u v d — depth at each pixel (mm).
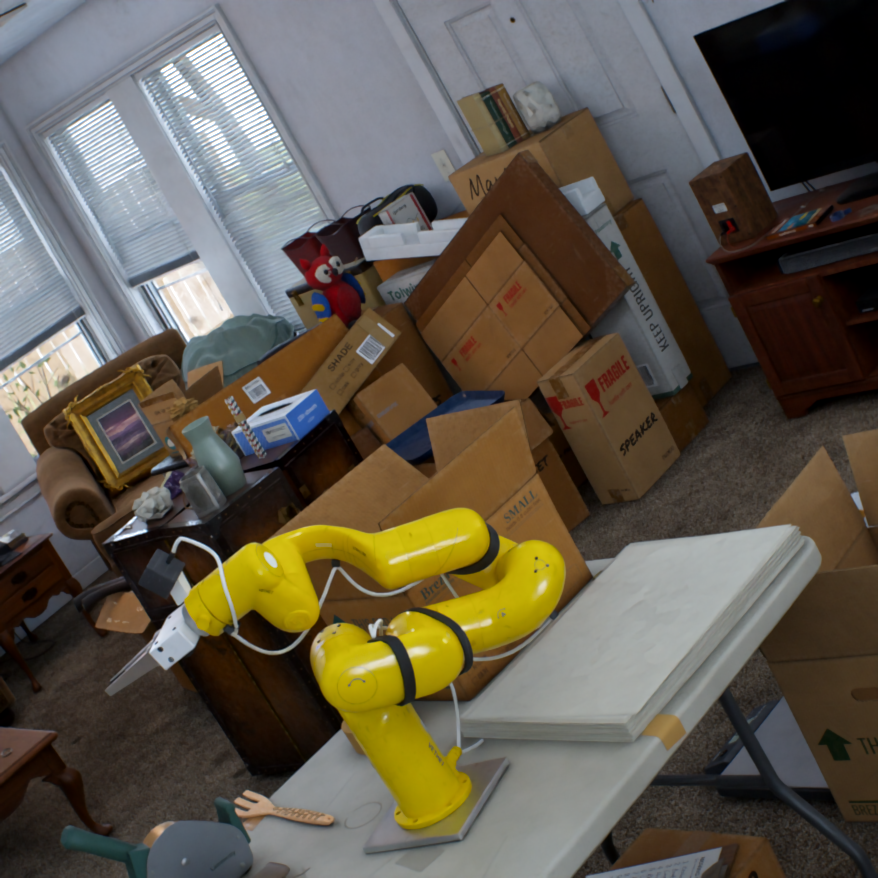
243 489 4220
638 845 2903
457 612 2264
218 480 4210
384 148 6354
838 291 4828
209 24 6553
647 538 4880
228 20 6491
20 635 7529
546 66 5632
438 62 5932
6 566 6583
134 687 6046
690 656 2326
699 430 5463
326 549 2329
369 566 2291
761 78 4821
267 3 6300
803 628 2831
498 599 2266
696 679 2308
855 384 4901
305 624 2250
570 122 5475
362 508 2917
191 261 7571
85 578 7807
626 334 5362
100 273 8075
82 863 4753
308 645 4241
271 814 2598
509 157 5468
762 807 3260
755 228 4946
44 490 7052
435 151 6193
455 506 2636
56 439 7239
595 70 5512
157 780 5075
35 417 7402
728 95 4933
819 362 4937
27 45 7426
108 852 2351
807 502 3122
